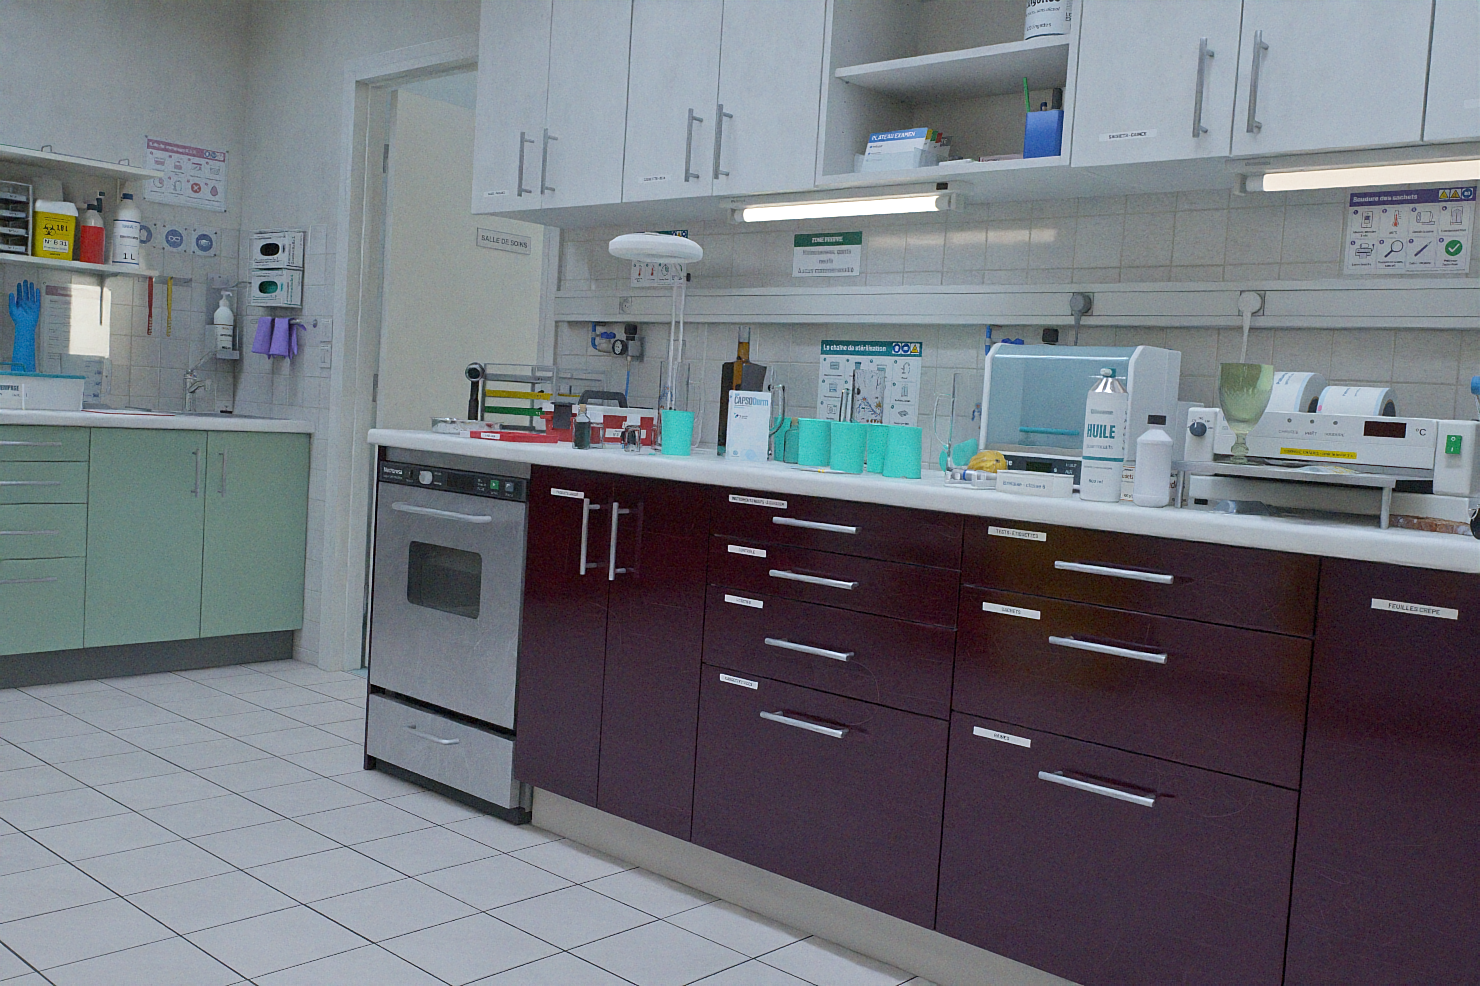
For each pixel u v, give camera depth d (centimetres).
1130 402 235.9
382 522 353.2
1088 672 220.0
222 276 517.8
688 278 348.7
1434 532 196.6
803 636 259.8
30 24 461.4
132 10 485.8
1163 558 211.4
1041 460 247.3
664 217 357.3
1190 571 208.5
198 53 504.7
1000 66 272.0
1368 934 191.5
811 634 258.5
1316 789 196.1
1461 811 183.4
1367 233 247.2
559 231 395.0
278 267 486.5
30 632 422.7
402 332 483.8
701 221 358.8
